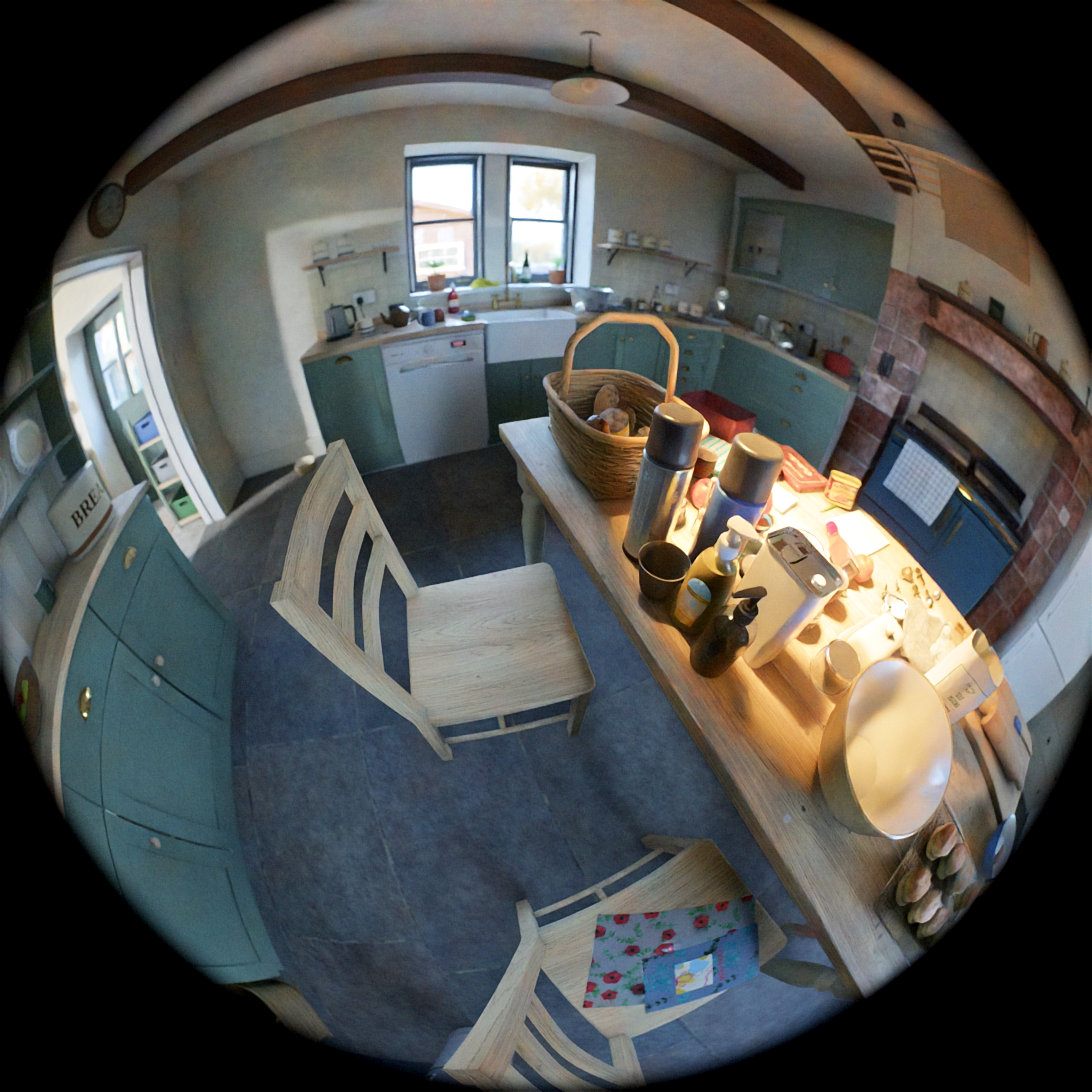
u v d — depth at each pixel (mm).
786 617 391
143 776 283
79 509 335
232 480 1947
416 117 1032
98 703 235
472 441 2281
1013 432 688
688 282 2617
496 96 993
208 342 1411
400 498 1997
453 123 1159
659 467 497
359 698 1099
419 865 682
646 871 694
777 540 421
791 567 375
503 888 656
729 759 368
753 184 1792
